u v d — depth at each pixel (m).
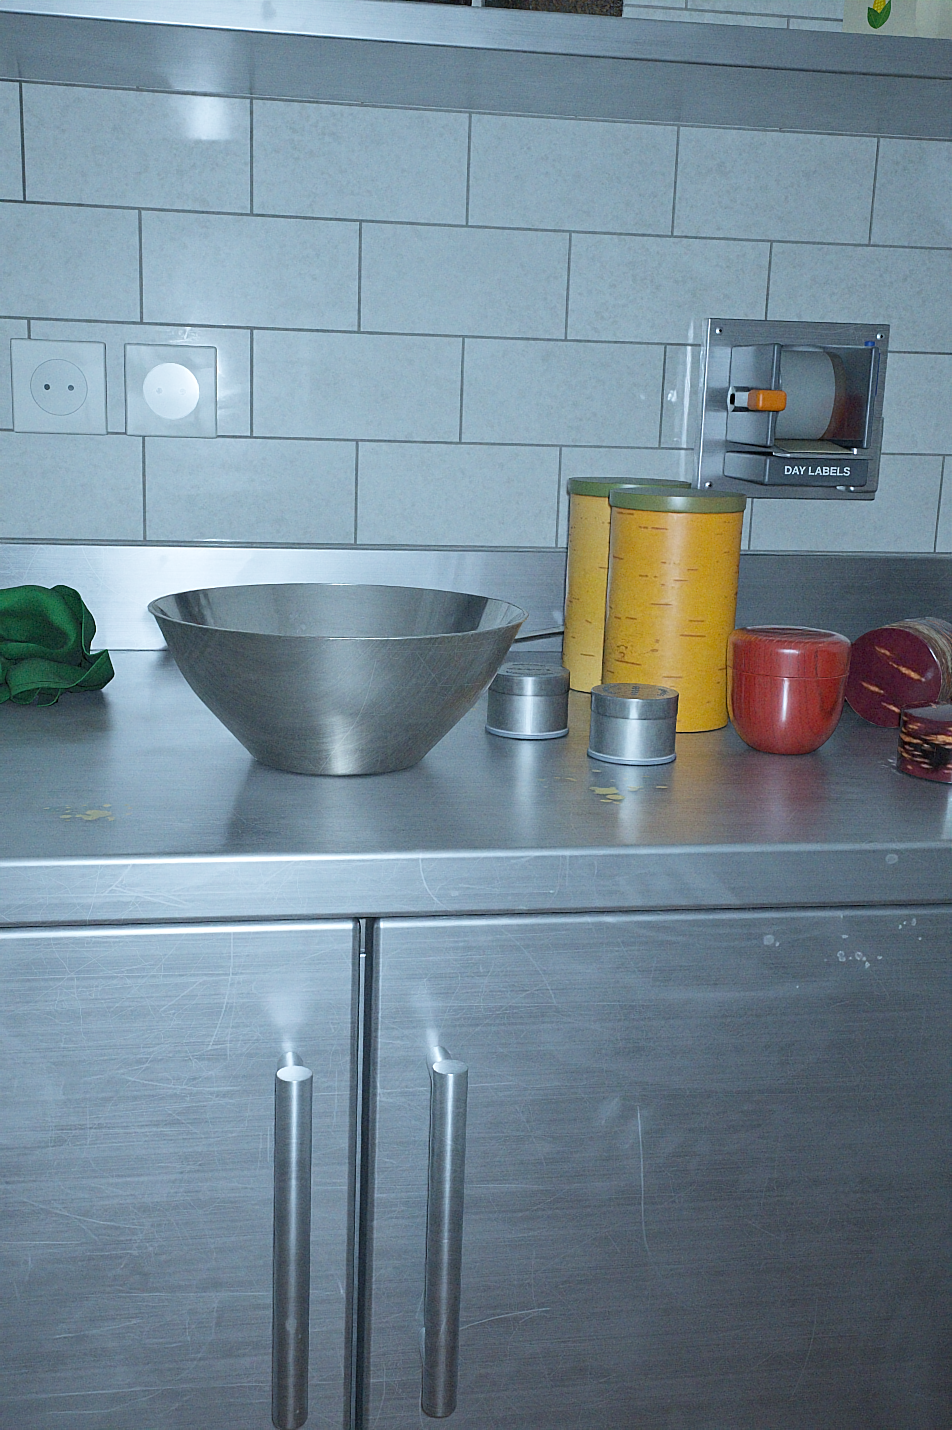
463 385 1.486
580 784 1.019
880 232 1.522
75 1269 0.895
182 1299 0.910
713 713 1.191
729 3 1.453
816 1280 0.979
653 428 1.526
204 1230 0.903
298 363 1.457
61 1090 0.871
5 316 1.406
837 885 0.910
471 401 1.491
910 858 0.915
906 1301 0.994
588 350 1.499
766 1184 0.959
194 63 1.260
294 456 1.474
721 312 1.513
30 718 1.160
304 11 1.143
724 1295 0.971
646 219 1.482
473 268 1.465
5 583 1.426
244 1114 0.892
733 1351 0.980
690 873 0.893
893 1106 0.962
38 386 1.412
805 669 1.088
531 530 1.527
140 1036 0.872
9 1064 0.862
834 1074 0.950
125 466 1.450
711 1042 0.932
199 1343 0.918
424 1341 0.893
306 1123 0.843
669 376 1.518
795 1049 0.942
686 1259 0.961
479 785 1.008
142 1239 0.898
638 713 1.068
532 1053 0.914
